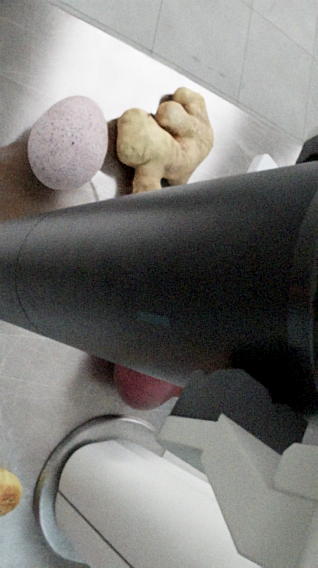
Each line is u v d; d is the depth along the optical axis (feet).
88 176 1.127
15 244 0.591
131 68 1.357
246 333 0.259
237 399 0.234
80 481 1.176
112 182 1.344
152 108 1.409
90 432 1.315
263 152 1.708
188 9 4.945
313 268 0.223
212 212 0.303
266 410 0.242
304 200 0.245
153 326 0.336
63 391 1.290
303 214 0.239
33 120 1.194
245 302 0.258
